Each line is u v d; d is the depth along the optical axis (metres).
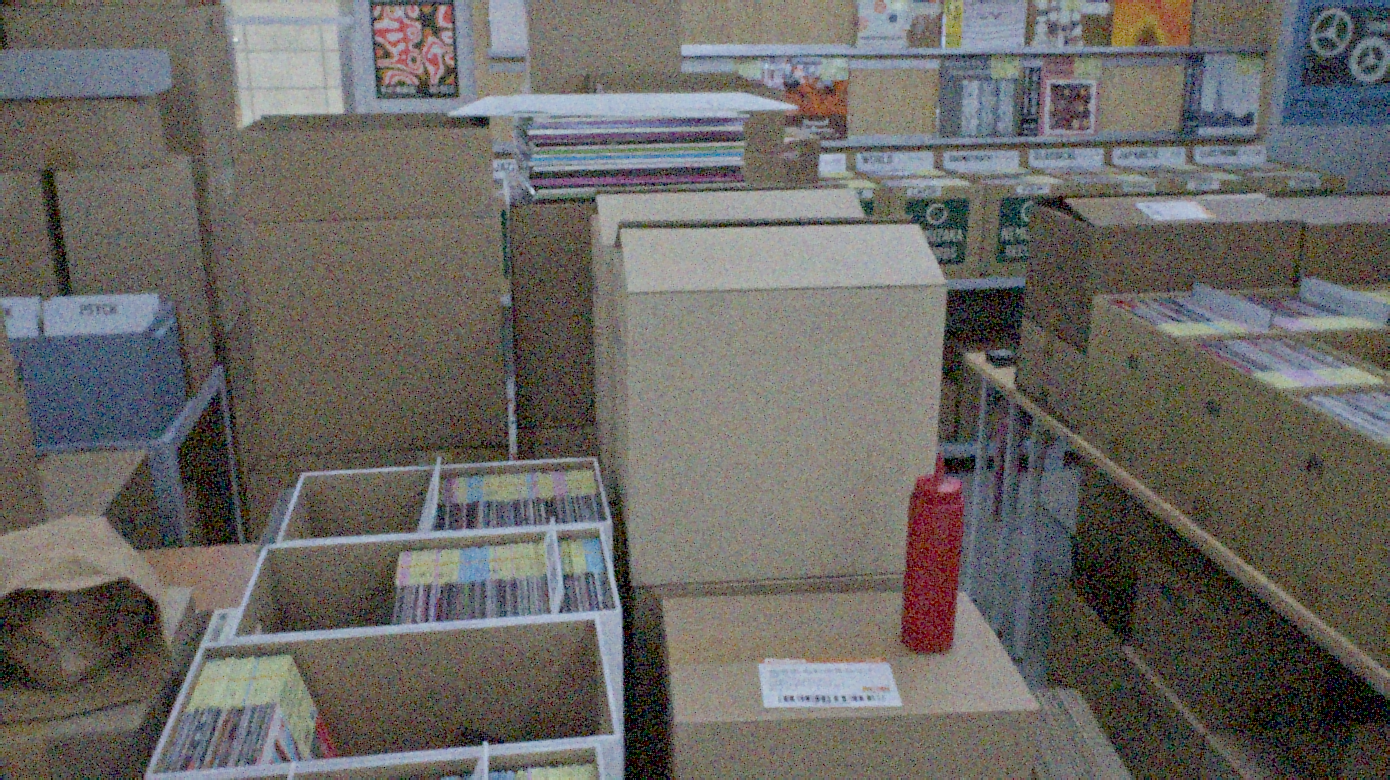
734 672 1.243
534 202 1.839
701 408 1.361
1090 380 2.822
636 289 1.314
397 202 1.725
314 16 4.375
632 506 1.387
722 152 1.867
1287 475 2.124
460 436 1.841
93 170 2.213
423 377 1.806
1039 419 3.072
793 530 1.418
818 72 4.678
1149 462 2.579
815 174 2.825
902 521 1.430
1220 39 4.857
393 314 1.771
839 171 4.753
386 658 1.157
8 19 2.433
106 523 1.198
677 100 1.968
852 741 1.180
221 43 2.749
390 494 1.547
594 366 1.911
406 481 1.545
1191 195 3.018
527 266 1.847
